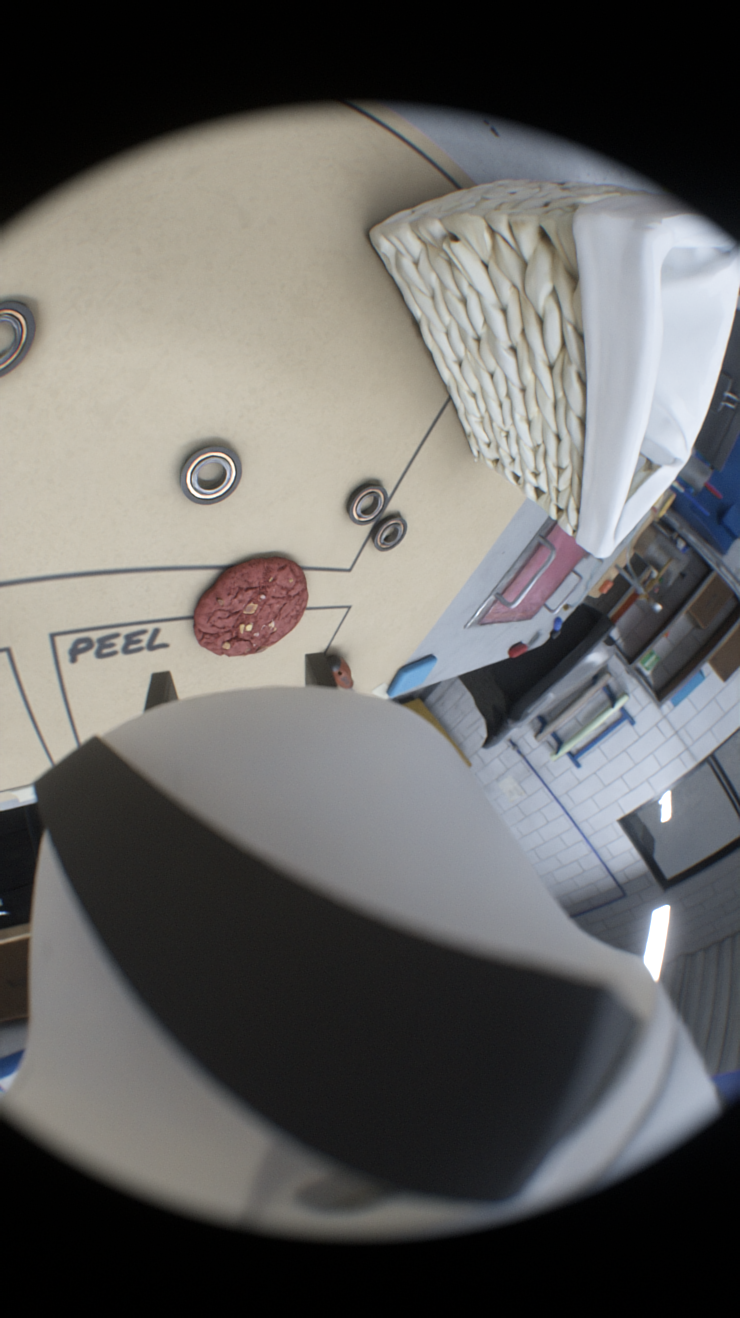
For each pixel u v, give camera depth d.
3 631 0.129
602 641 1.464
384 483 0.233
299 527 0.224
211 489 0.158
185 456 0.139
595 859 2.861
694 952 1.767
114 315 0.062
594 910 2.834
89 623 0.173
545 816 3.292
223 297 0.081
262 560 0.220
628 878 2.560
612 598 2.547
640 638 2.412
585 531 0.187
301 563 0.253
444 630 0.535
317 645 0.355
